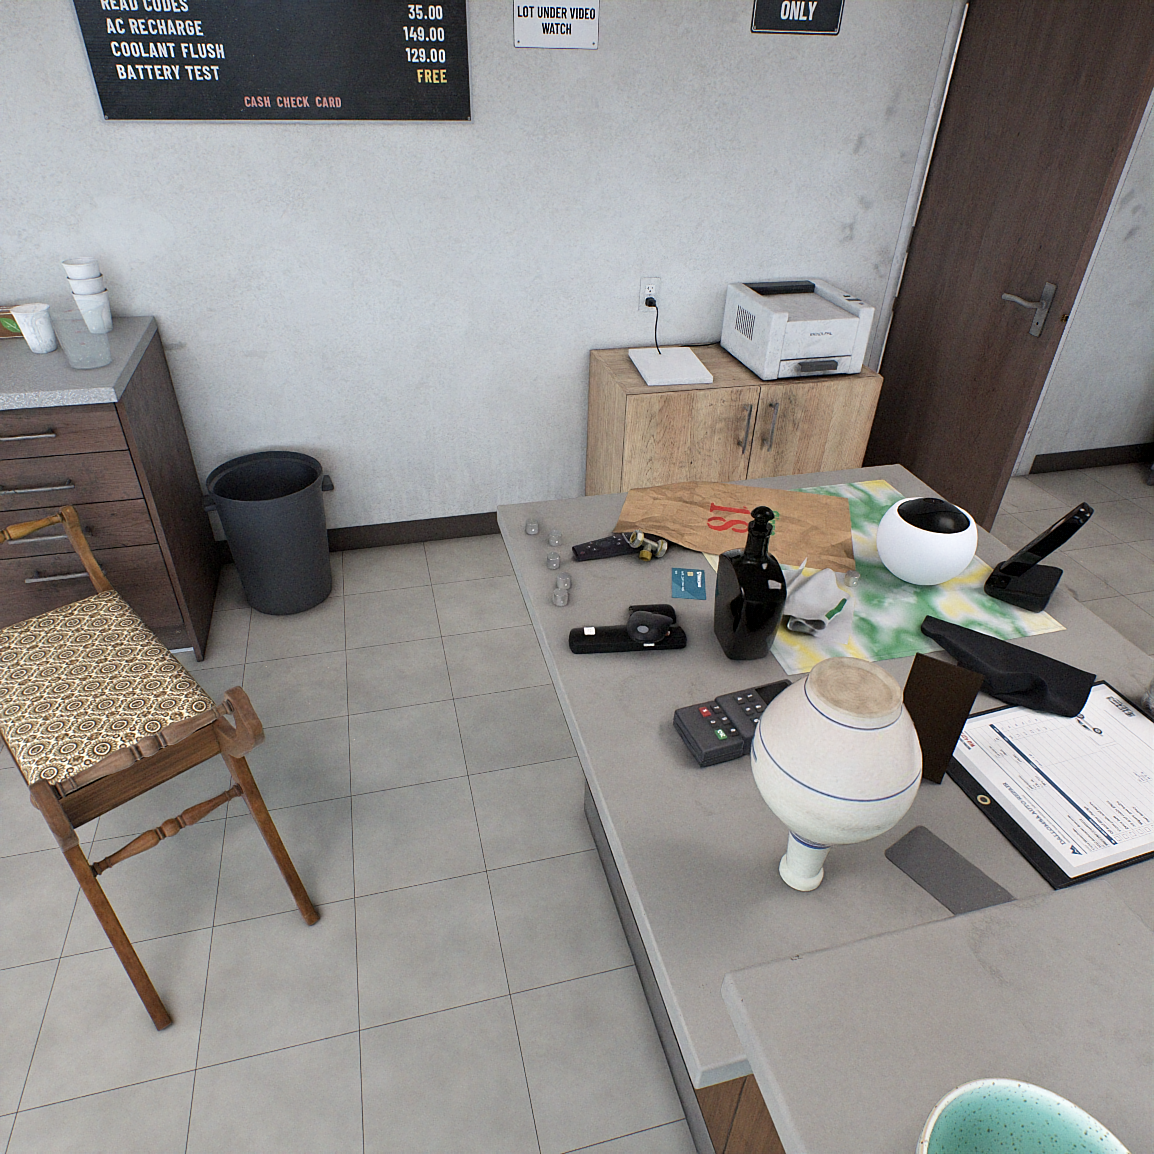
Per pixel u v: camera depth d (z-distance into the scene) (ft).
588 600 4.147
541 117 7.930
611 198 8.517
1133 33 6.612
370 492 9.695
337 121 7.500
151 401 7.522
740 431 8.764
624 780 3.160
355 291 8.391
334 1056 5.132
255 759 7.172
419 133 7.744
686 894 2.750
